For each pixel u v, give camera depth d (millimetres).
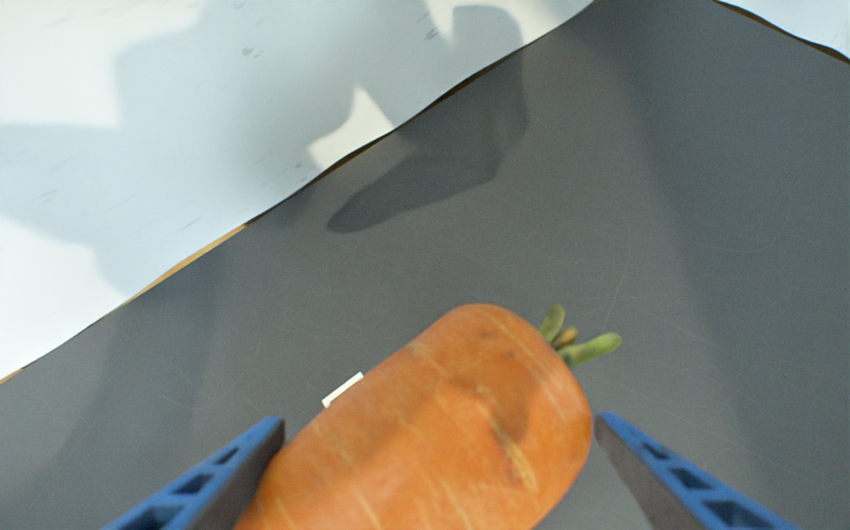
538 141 505
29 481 421
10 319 437
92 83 347
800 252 394
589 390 371
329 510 98
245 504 99
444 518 100
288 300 464
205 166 448
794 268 388
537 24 570
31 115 341
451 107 554
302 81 449
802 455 325
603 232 437
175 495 86
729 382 355
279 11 391
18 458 434
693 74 511
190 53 368
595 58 550
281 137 474
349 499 100
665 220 431
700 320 382
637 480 98
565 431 113
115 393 449
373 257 471
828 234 397
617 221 440
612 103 512
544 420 111
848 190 413
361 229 491
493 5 516
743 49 515
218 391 430
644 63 532
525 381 114
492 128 526
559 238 442
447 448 105
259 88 425
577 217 450
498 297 424
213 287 489
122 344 475
